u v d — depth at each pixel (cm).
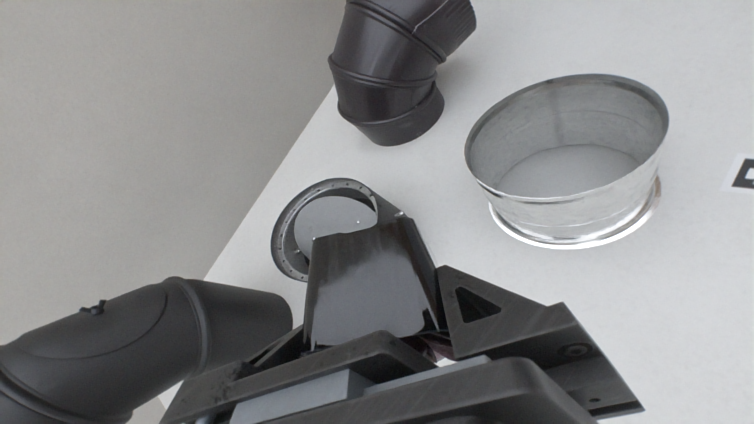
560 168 41.3
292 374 8.5
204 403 9.9
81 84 68.9
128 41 71.5
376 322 11.4
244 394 9.1
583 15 48.9
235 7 83.0
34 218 71.6
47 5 61.8
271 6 88.7
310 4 95.8
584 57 46.0
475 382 5.6
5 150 65.0
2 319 74.2
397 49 42.5
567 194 39.5
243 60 88.9
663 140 24.3
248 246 67.9
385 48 42.5
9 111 63.4
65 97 68.0
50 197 72.2
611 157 38.7
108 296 87.6
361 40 42.9
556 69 47.5
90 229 79.3
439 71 60.0
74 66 67.2
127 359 35.5
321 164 66.6
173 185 88.5
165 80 78.6
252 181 103.9
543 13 53.0
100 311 37.9
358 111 51.0
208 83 85.2
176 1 74.6
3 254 70.3
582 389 8.4
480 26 59.4
